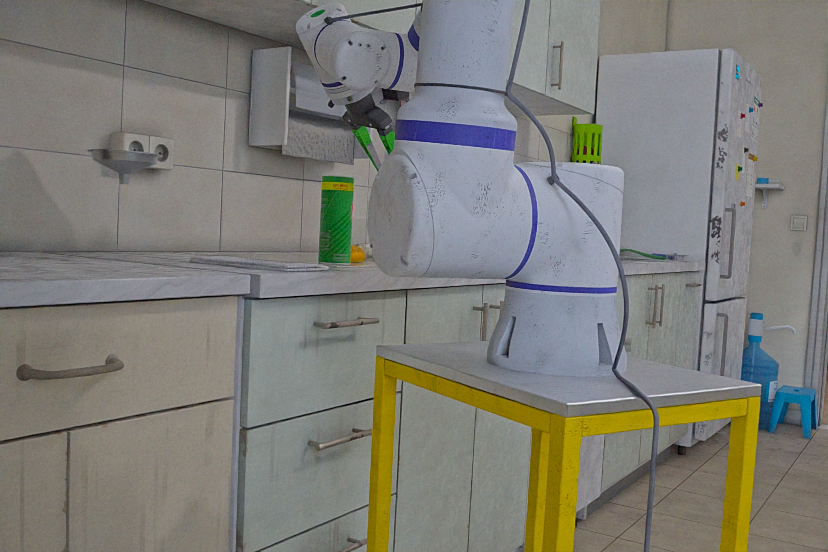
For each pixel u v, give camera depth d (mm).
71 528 1071
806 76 4468
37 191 1608
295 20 1902
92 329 1077
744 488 1098
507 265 1078
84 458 1080
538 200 1069
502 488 2137
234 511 1346
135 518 1158
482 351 1275
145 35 1792
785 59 4525
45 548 1040
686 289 3492
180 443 1219
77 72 1660
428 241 1004
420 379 1174
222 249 2035
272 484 1389
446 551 1913
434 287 1793
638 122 3827
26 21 1558
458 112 999
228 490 1310
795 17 4490
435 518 1858
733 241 3640
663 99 3761
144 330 1148
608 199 1113
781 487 3340
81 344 1064
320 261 1671
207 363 1252
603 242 1114
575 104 2973
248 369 1323
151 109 1822
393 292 1649
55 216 1645
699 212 3685
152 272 1217
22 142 1572
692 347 3653
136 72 1780
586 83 3045
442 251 1020
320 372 1475
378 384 1274
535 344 1106
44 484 1033
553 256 1095
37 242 1616
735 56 3623
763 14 4581
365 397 1596
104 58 1710
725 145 3617
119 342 1114
